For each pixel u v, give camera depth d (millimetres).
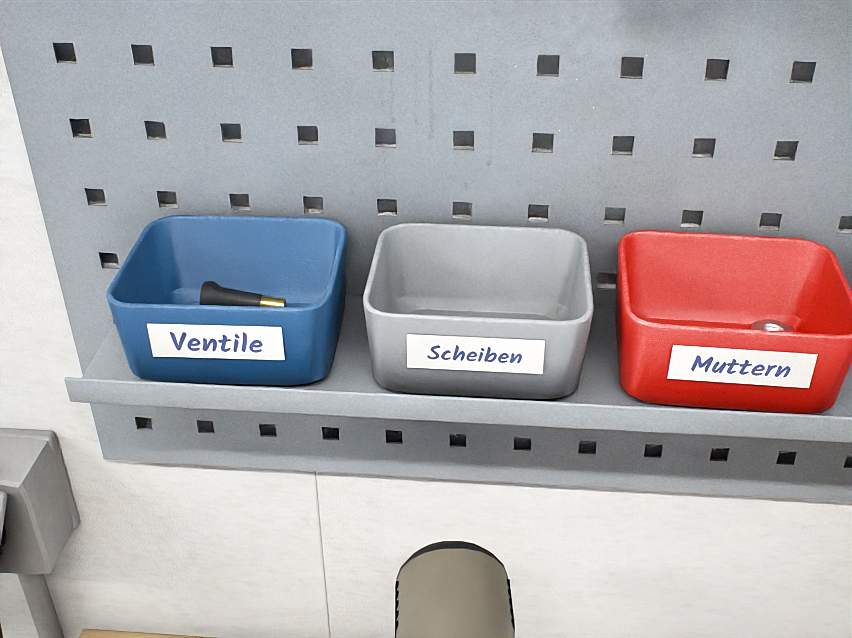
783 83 444
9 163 516
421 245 496
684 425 432
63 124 486
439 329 424
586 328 426
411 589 502
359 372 469
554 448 576
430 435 579
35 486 596
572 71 449
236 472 628
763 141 460
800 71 455
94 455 630
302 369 448
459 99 461
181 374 452
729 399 435
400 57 452
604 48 442
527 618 683
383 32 447
